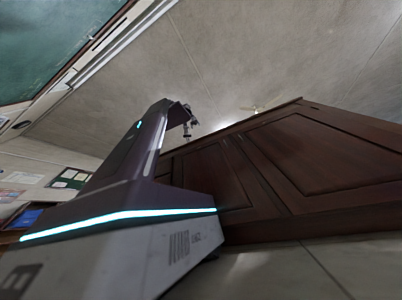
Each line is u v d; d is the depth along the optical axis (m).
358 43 1.961
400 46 2.057
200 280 0.221
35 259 0.168
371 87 2.764
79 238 0.158
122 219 0.154
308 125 0.556
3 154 2.173
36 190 2.274
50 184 2.466
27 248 0.200
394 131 0.395
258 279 0.192
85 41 1.007
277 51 1.878
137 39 1.513
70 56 1.071
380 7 1.610
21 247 0.210
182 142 3.629
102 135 2.861
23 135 2.506
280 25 1.611
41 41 0.758
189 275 0.249
